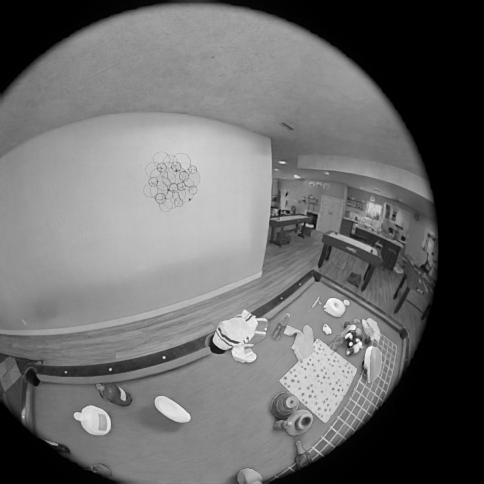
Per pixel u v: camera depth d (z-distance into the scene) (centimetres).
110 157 96.2
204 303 195.0
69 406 20.6
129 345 129.7
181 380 48.5
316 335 56.7
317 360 42.1
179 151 118.9
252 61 28.1
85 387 35.0
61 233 97.7
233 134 132.0
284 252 328.1
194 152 124.8
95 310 136.6
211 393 41.7
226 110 95.4
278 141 157.0
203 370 53.2
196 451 15.0
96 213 108.4
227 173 147.7
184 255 161.8
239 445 15.5
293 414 21.1
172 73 44.3
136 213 124.6
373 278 156.0
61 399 21.7
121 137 92.8
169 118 101.5
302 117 74.2
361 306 58.5
